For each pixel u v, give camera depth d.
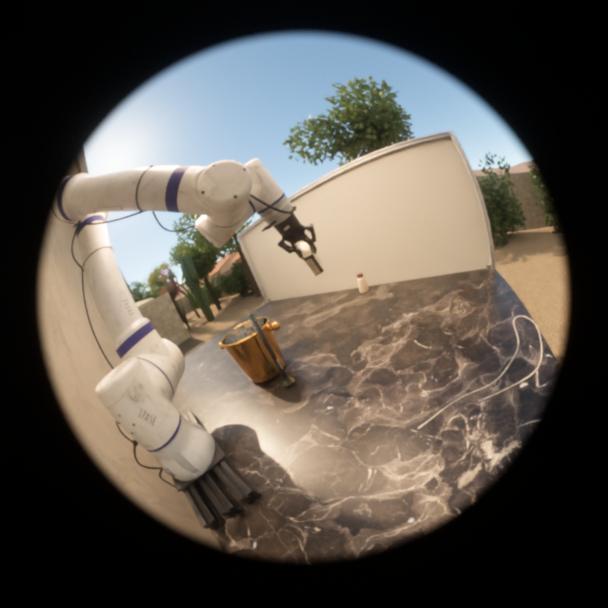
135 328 0.318
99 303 0.248
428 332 0.483
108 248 0.281
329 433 0.322
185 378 0.819
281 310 1.365
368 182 0.811
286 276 1.519
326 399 0.429
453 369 0.310
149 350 0.336
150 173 0.184
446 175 0.534
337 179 0.901
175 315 5.341
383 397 0.357
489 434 0.112
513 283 1.220
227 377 0.709
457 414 0.205
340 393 0.430
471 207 0.525
